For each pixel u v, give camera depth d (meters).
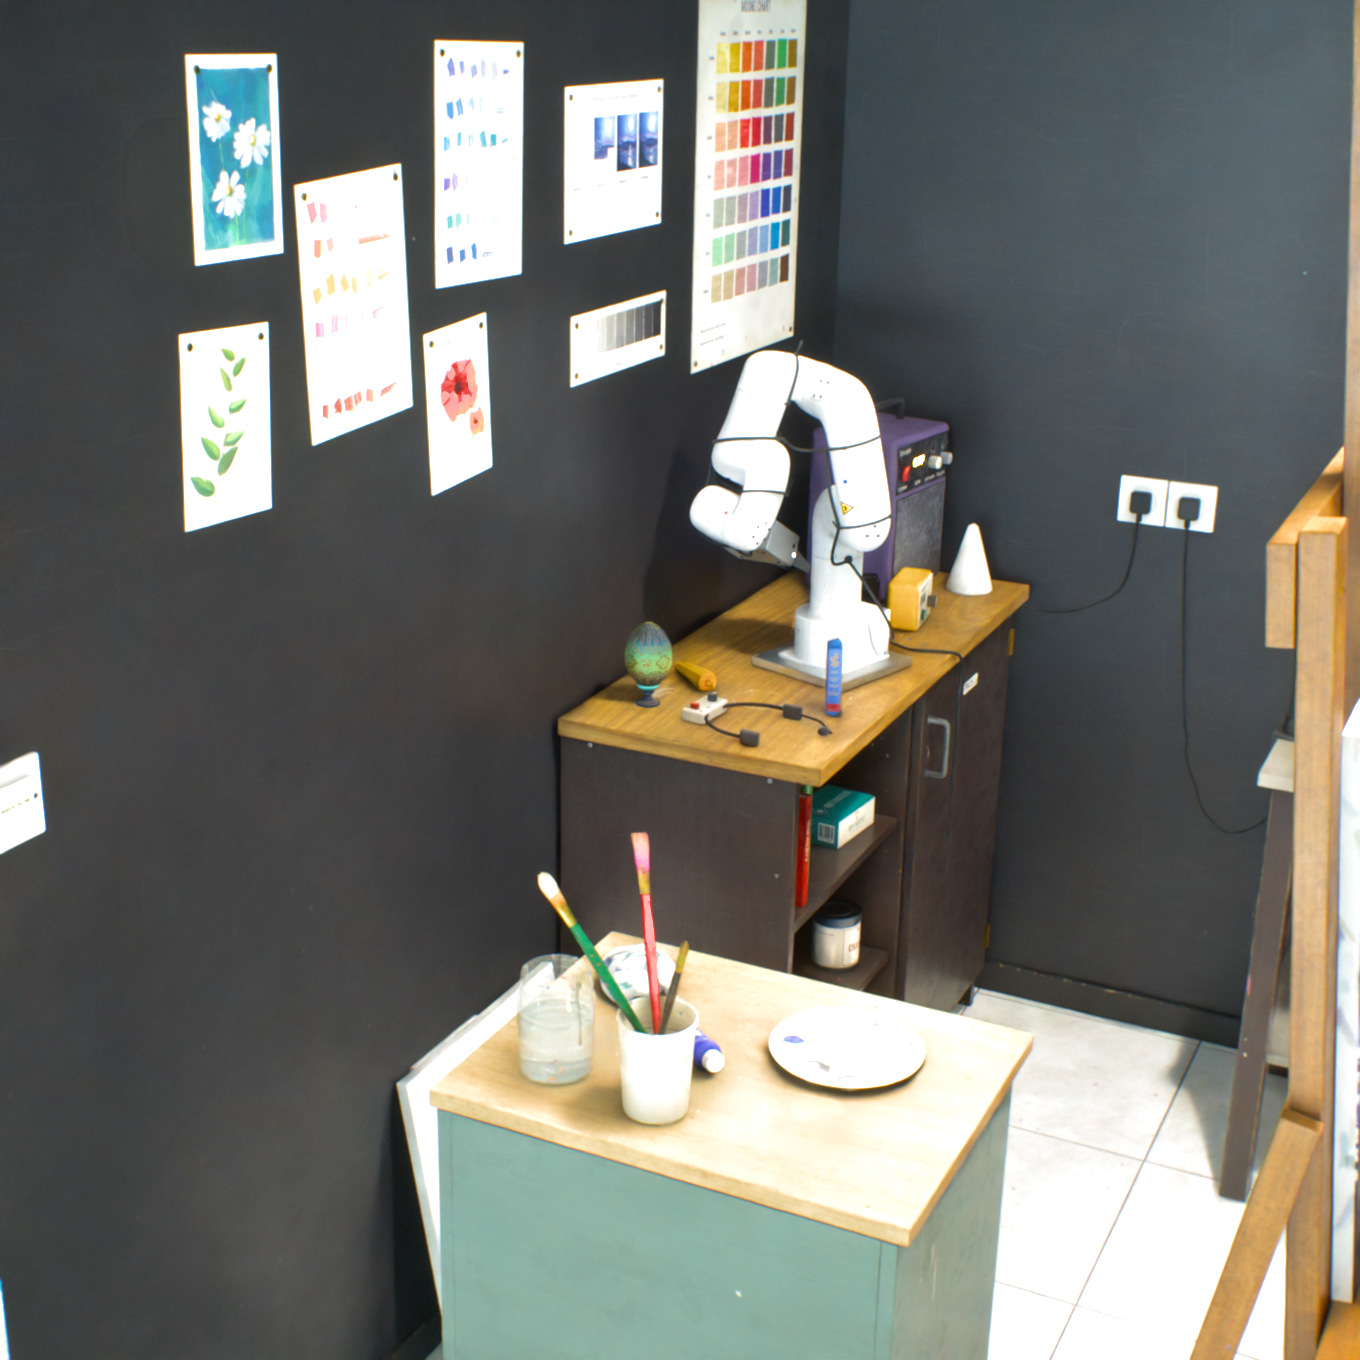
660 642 2.942
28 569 1.904
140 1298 2.260
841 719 2.951
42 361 1.875
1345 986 1.556
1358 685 1.650
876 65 3.534
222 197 2.067
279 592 2.276
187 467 2.088
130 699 2.071
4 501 1.861
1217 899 3.716
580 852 3.001
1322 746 1.462
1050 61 3.398
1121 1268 3.127
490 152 2.523
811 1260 1.946
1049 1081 3.655
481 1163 2.102
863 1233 1.908
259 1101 2.411
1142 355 3.477
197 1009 2.267
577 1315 2.106
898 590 3.330
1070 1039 3.801
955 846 3.545
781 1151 2.004
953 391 3.650
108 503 1.991
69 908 2.039
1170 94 3.327
